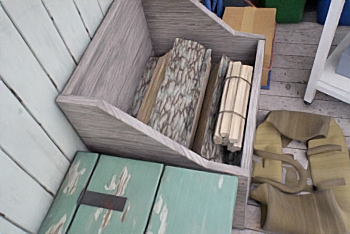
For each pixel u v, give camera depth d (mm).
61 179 767
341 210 1019
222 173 792
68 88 724
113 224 688
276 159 1203
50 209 728
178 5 1020
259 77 957
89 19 805
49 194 729
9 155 602
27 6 600
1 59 557
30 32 615
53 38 681
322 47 1107
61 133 747
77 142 817
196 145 951
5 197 601
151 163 762
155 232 667
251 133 847
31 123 645
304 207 1086
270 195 1065
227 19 1445
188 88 976
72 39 745
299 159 1217
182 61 1016
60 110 733
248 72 987
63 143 759
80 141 830
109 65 877
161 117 896
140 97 1062
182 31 1101
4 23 555
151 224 678
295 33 1619
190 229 661
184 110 933
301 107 1354
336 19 1006
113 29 876
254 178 1177
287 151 1243
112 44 880
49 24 664
